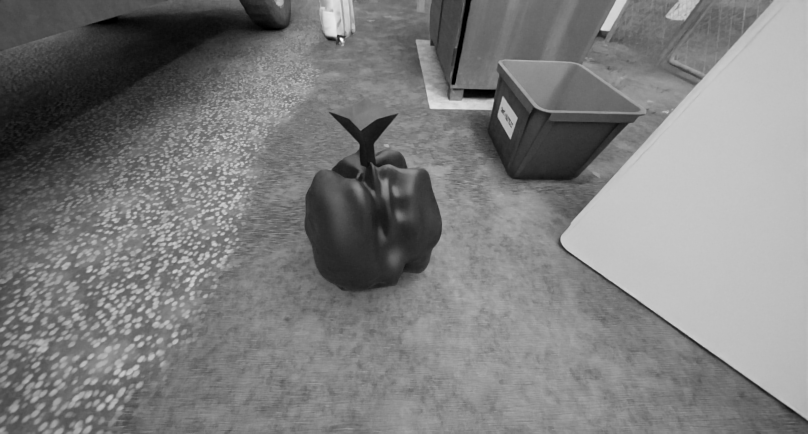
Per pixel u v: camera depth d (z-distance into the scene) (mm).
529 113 821
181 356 576
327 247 469
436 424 512
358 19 2838
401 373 569
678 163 501
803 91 363
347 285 547
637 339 636
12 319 616
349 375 563
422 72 1812
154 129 1199
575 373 581
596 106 977
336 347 600
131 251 754
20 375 542
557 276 747
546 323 654
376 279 556
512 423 517
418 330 632
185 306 651
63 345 583
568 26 1232
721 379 583
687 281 581
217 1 3229
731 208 473
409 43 2285
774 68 373
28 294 658
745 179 443
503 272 750
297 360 579
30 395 520
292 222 850
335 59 1934
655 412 537
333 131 1242
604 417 529
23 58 1731
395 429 504
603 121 799
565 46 1298
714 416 536
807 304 453
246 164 1047
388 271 555
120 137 1145
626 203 606
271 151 1114
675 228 553
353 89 1580
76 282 684
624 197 603
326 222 451
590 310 682
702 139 461
